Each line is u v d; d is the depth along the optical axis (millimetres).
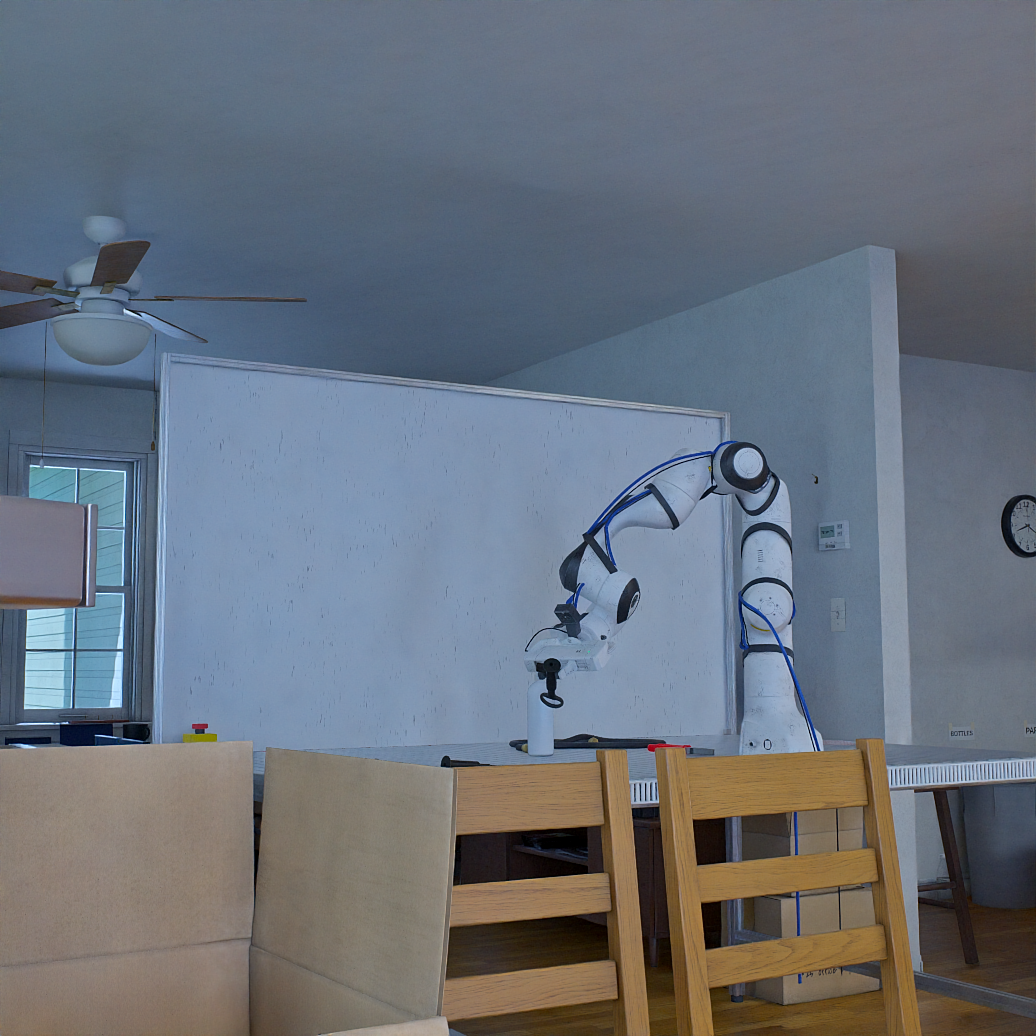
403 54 3322
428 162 4034
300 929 1572
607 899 1894
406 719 3999
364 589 3981
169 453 3738
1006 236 4765
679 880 1927
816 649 4973
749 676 3191
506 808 1856
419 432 4112
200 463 3775
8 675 6830
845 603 4860
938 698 6459
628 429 4489
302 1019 1551
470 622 4135
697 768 1999
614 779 1928
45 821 1579
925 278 5278
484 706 4136
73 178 4149
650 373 5922
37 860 1569
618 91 3543
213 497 3785
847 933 2082
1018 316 5865
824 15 3135
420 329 6031
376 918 1430
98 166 4051
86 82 3470
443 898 1320
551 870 5835
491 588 4186
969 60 3373
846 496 4882
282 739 3816
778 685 3164
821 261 5048
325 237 4732
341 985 1476
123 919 1609
